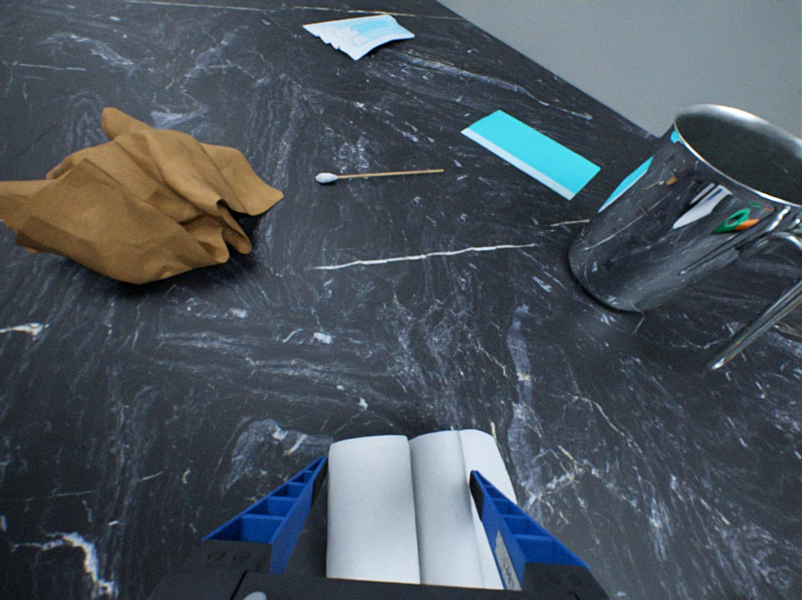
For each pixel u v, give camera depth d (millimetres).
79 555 165
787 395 271
